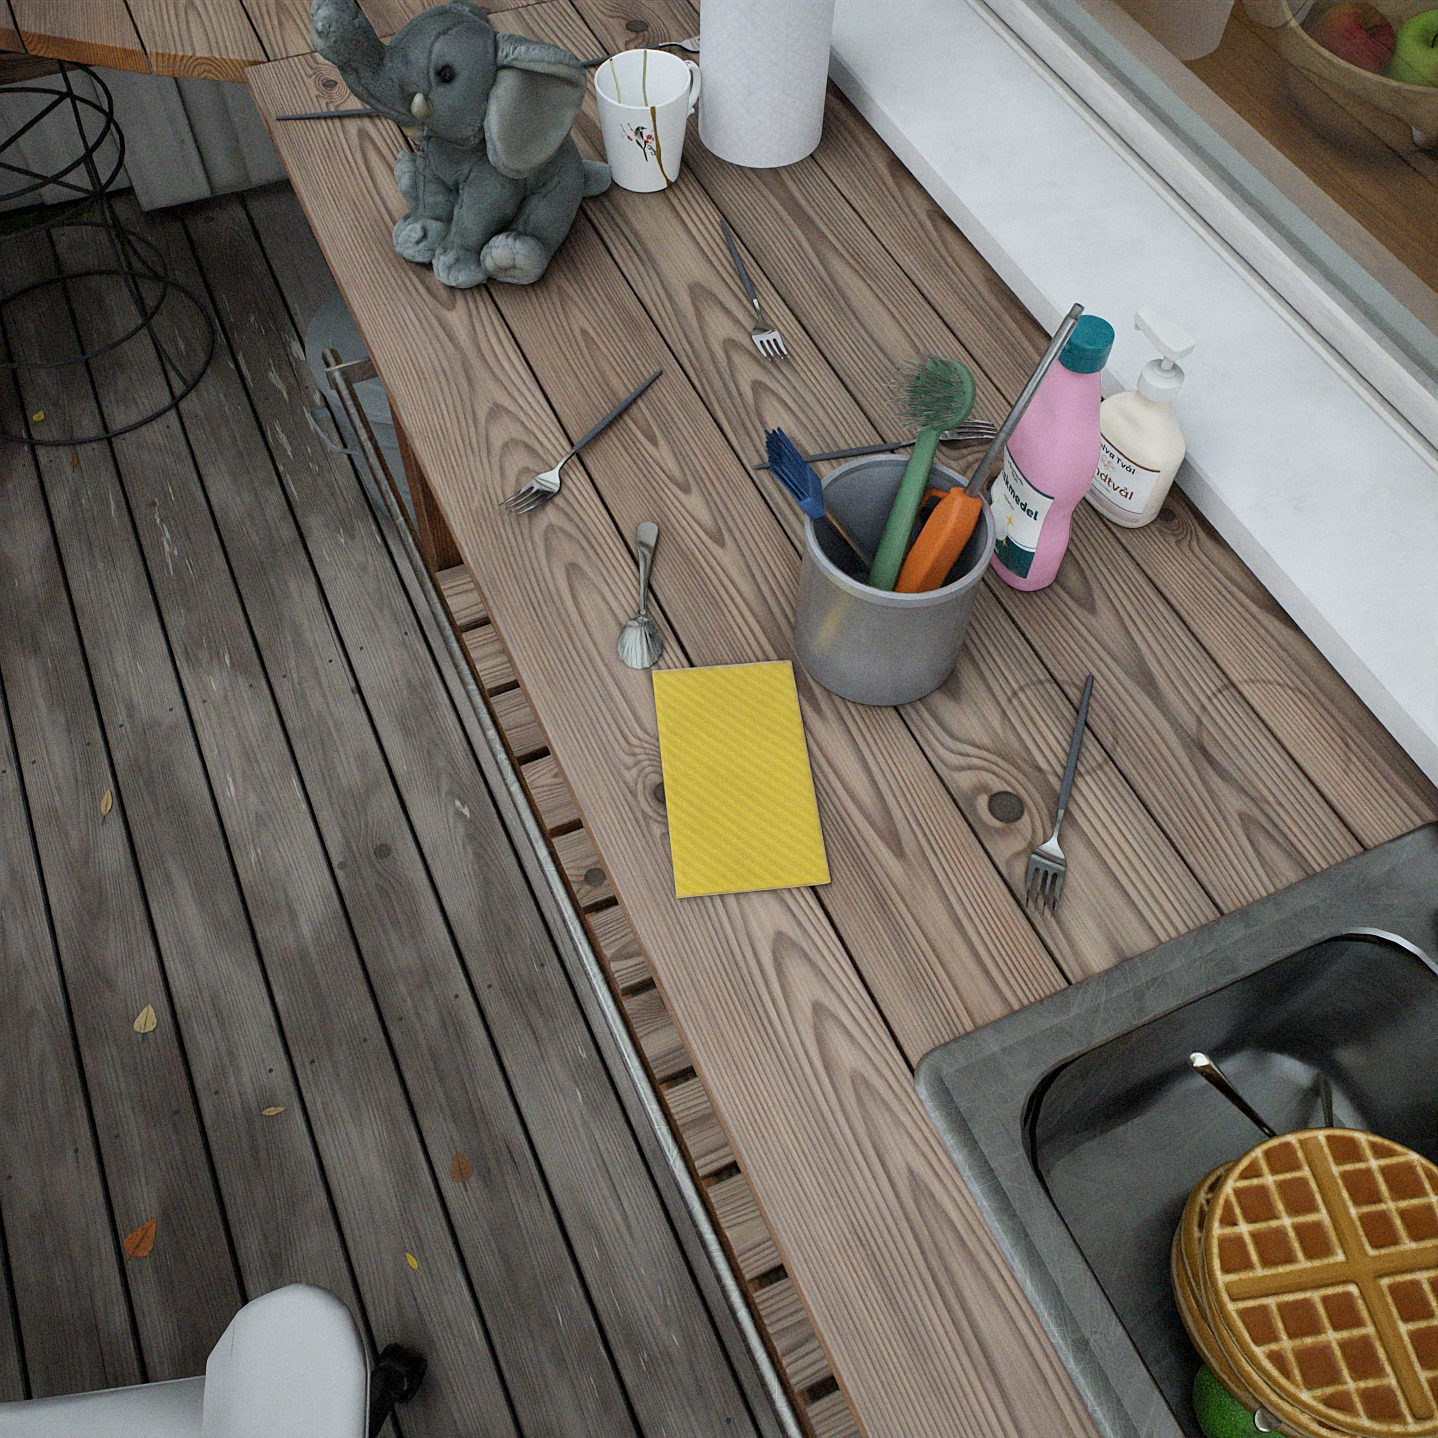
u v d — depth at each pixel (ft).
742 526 3.481
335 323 6.671
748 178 4.283
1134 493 3.397
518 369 3.776
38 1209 5.316
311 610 6.972
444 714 6.644
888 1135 2.630
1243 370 3.514
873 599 2.841
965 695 3.209
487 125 3.555
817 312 3.943
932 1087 2.671
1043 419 2.998
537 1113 5.578
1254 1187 2.721
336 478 7.480
